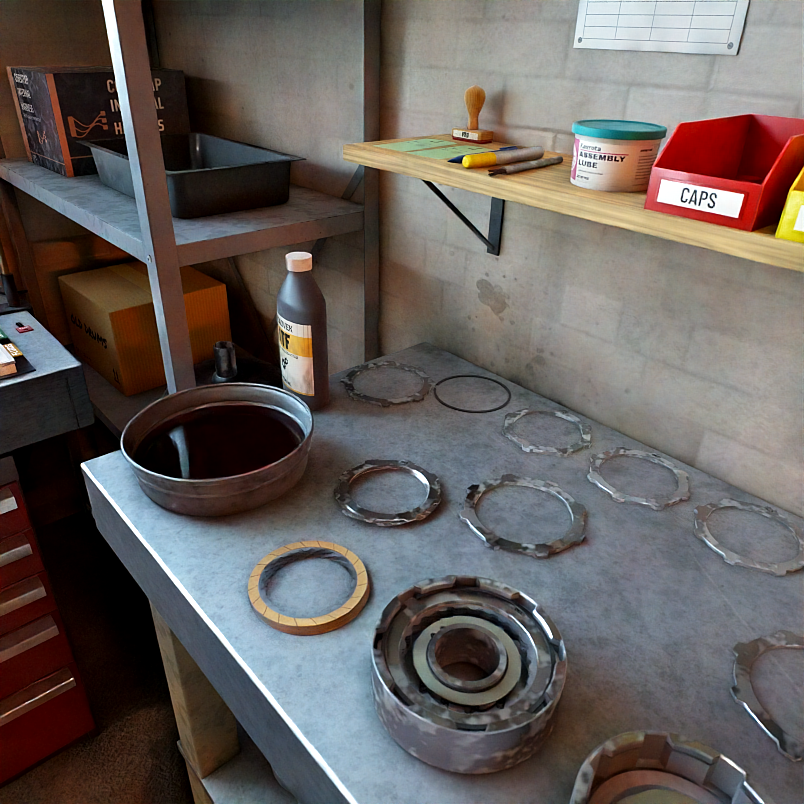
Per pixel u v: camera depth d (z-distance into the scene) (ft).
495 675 1.838
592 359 3.300
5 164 5.030
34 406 3.588
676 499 2.774
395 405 3.436
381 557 2.452
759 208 1.883
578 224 3.119
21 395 3.520
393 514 2.619
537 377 3.605
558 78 2.961
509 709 1.741
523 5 2.978
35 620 4.168
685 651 2.112
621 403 3.253
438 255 3.887
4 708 4.187
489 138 3.245
